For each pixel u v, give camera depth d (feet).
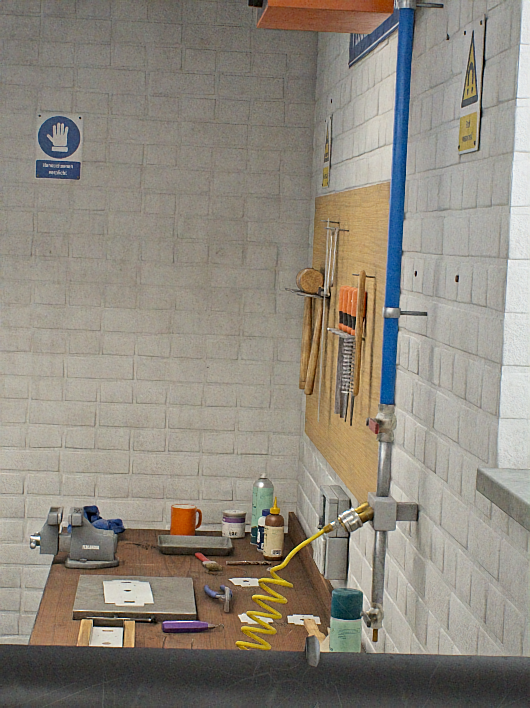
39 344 16.353
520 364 7.392
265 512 15.472
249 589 13.858
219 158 16.339
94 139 16.241
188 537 15.674
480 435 7.756
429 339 9.295
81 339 16.375
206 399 16.522
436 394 9.005
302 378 14.347
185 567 14.653
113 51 16.187
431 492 8.976
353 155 13.048
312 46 16.330
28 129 16.176
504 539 7.198
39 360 16.361
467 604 7.944
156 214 16.347
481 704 1.014
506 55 7.543
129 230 16.328
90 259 16.331
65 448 16.462
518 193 7.327
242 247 16.430
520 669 1.035
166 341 16.443
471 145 8.159
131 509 16.554
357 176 12.753
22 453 16.423
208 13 16.224
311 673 1.015
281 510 16.675
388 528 9.246
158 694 0.999
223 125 16.321
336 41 14.639
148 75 16.232
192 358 16.490
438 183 9.178
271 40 16.289
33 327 16.337
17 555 16.498
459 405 8.327
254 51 16.295
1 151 16.179
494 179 7.660
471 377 8.027
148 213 16.339
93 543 14.494
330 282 13.690
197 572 14.459
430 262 9.305
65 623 12.377
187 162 16.321
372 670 1.023
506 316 7.378
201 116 16.294
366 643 11.278
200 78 16.268
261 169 16.385
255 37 16.274
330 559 12.397
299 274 14.325
